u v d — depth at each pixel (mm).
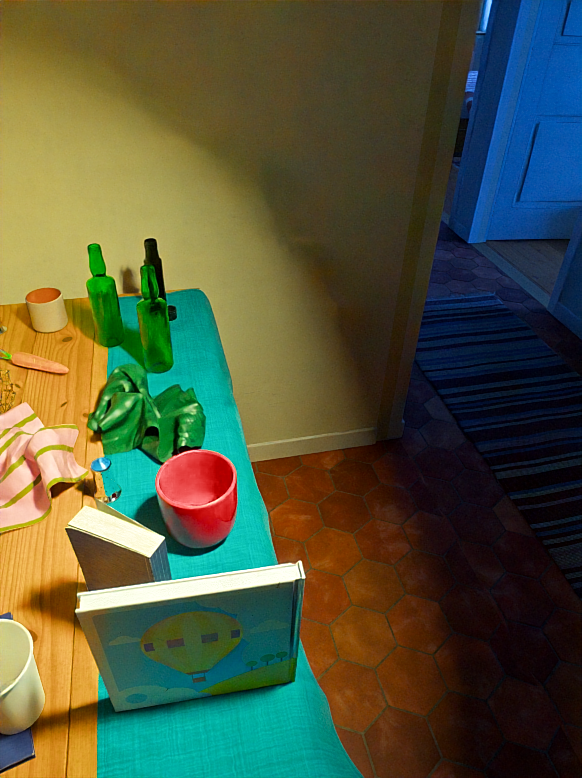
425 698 1388
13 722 585
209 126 1333
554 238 3790
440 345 2678
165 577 649
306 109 1360
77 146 1291
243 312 1664
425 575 1674
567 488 1961
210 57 1245
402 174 1519
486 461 2061
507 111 3216
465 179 3651
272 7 1214
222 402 1086
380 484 1963
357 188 1514
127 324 1312
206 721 633
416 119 1437
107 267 1484
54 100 1224
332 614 1565
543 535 1794
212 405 1073
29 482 861
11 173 1292
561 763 1273
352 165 1472
